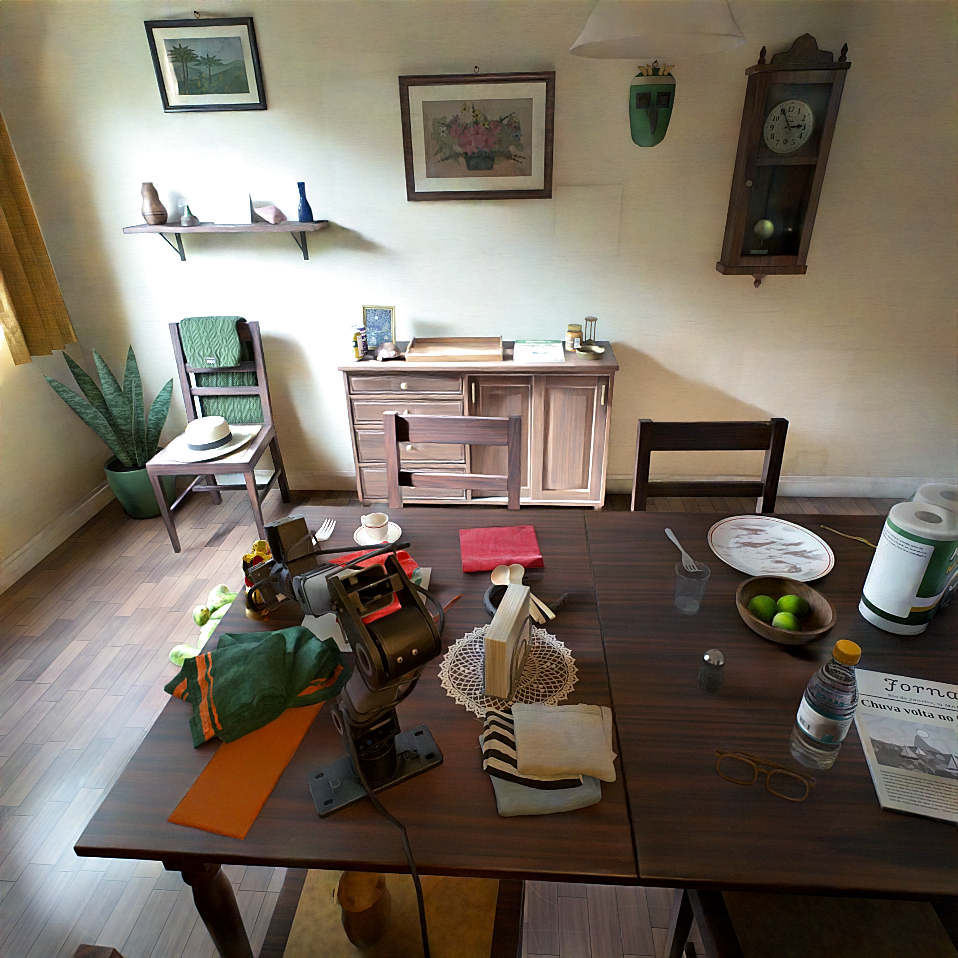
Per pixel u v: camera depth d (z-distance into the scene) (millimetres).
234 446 2673
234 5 2316
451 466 2750
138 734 1910
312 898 1052
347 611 651
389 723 900
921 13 2202
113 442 2878
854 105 2342
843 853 800
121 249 2763
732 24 683
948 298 2643
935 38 2233
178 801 883
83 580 2612
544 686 1058
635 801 870
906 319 2694
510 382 2577
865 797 868
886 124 2364
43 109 2520
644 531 1478
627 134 2433
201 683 1048
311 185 2591
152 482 2605
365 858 807
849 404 2889
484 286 2740
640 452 1683
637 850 809
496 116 2423
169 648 2241
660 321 2764
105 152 2581
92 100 2494
